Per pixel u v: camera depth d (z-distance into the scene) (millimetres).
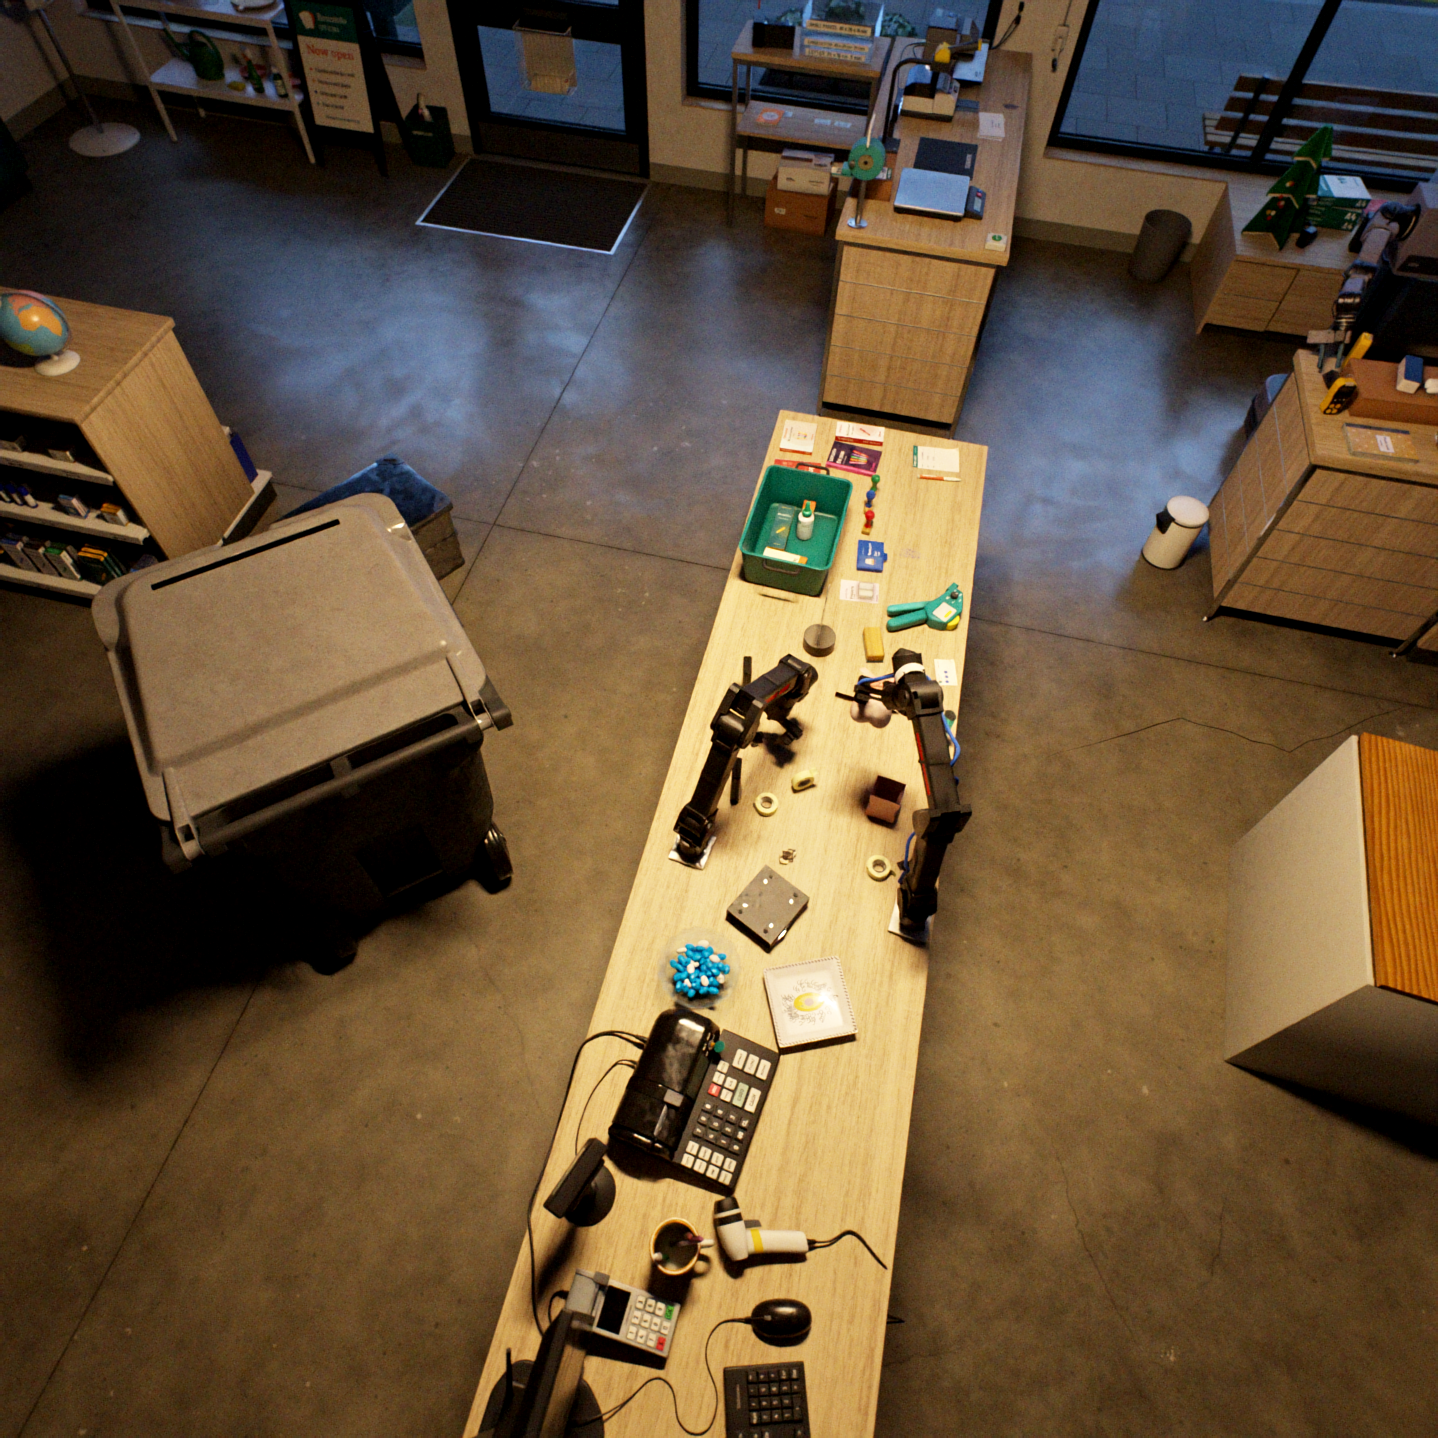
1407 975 2303
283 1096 2814
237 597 2399
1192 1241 2662
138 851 3240
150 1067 2850
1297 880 2798
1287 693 3741
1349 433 3223
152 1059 2863
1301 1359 2518
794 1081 1971
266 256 5249
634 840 3313
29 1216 2628
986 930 3161
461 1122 2787
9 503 3551
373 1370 2450
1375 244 3510
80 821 3298
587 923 3140
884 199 3928
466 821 2838
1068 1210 2697
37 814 3309
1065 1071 2912
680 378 4736
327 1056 2881
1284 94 4810
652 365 4788
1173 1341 2530
